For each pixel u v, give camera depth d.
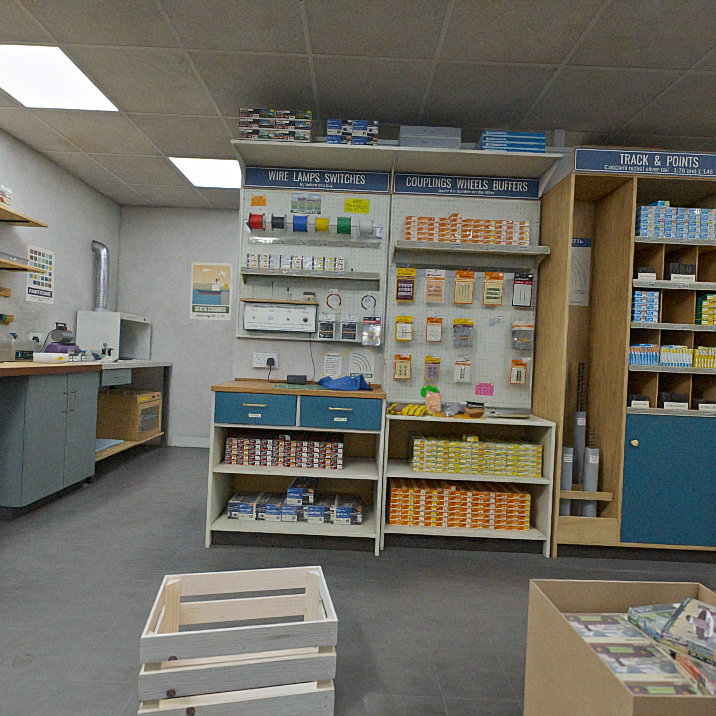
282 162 2.593
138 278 4.542
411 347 2.650
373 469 2.390
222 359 4.543
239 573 1.470
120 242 4.541
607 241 2.517
